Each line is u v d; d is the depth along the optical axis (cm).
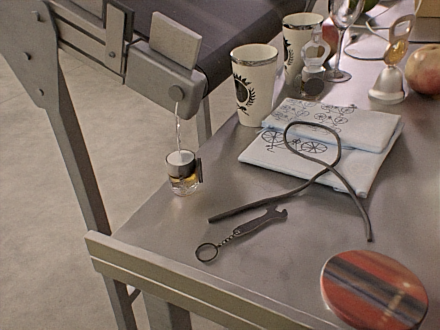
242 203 50.9
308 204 50.1
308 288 40.2
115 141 250.2
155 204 51.7
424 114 66.2
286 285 40.6
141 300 154.8
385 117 62.7
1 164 235.5
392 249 43.8
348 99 72.2
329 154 57.0
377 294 38.2
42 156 240.3
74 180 96.1
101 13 68.7
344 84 77.2
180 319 53.5
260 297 36.0
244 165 57.6
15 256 177.6
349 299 37.9
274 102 73.0
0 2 73.7
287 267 42.4
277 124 62.8
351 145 57.9
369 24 103.3
